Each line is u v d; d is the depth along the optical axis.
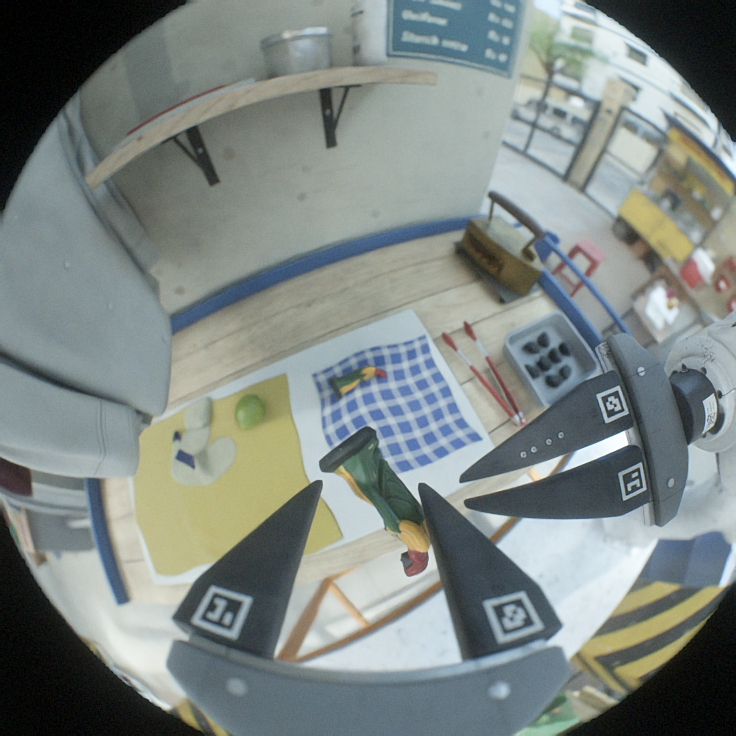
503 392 0.487
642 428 0.092
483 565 0.077
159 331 0.318
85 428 0.130
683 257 1.505
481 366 0.513
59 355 0.110
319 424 0.444
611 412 0.102
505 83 0.316
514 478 0.409
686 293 1.201
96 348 0.171
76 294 0.148
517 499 0.113
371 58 0.186
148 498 0.345
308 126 0.327
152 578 0.261
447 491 0.393
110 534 0.288
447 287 0.609
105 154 0.144
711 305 1.547
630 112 1.217
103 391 0.173
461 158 0.513
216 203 0.373
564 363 0.515
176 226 0.359
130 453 0.184
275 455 0.414
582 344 0.493
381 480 0.138
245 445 0.419
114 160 0.110
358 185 0.497
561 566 0.334
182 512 0.345
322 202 0.499
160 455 0.392
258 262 0.560
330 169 0.432
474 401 0.479
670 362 0.109
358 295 0.592
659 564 0.527
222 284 0.553
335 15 0.133
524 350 0.528
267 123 0.288
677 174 1.187
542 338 0.519
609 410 0.103
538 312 0.585
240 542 0.082
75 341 0.137
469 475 0.130
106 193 0.179
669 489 0.070
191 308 0.521
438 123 0.403
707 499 0.127
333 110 0.315
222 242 0.457
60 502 0.293
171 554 0.299
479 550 0.087
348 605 0.726
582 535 0.359
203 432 0.421
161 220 0.327
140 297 0.281
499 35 0.189
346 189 0.494
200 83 0.159
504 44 0.211
